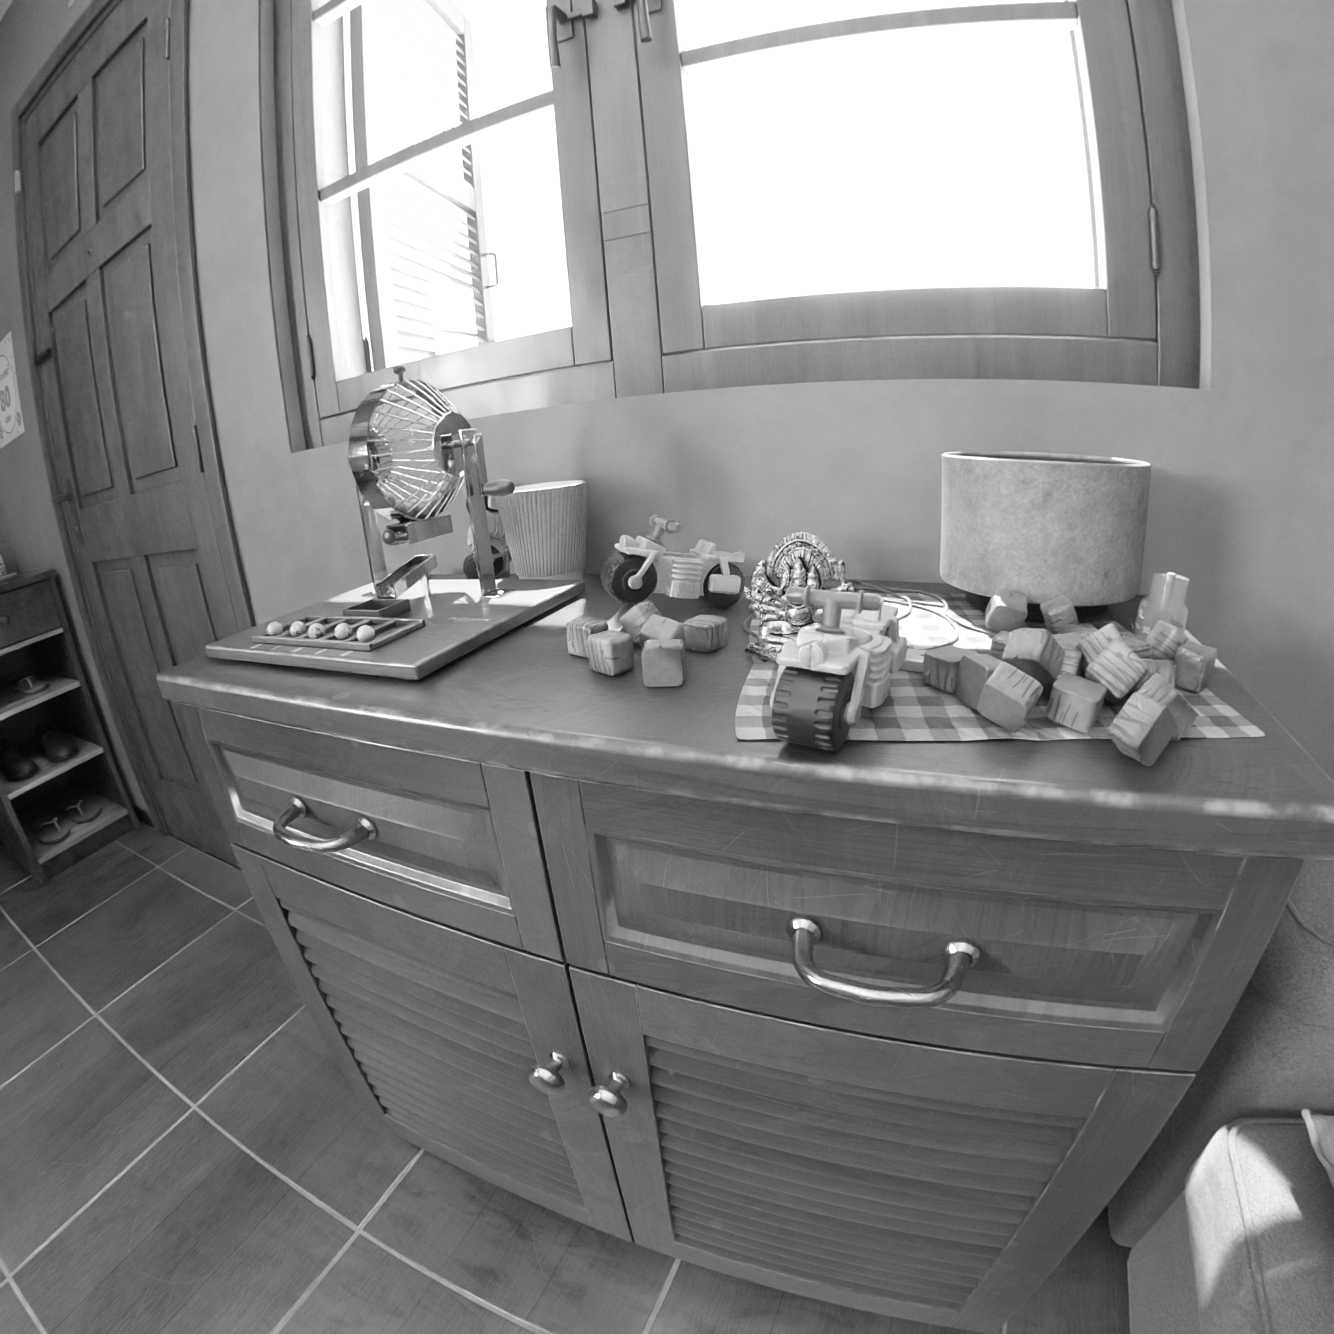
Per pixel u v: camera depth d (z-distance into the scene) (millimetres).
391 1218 729
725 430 677
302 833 560
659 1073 479
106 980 1135
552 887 431
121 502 1214
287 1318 569
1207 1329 281
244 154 772
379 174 746
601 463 746
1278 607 503
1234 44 330
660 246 653
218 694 507
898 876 325
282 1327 556
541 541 681
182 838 1675
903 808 299
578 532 702
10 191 1076
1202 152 390
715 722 366
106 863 1567
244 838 608
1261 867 242
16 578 1414
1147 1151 522
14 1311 473
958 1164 393
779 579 432
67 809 1663
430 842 470
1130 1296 460
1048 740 308
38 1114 788
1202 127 378
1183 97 390
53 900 1388
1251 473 477
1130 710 271
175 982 1154
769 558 430
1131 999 300
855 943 352
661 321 686
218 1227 675
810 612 426
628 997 445
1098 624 468
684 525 735
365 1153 829
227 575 1097
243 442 977
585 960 447
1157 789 253
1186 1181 406
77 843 1567
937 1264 457
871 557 666
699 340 679
